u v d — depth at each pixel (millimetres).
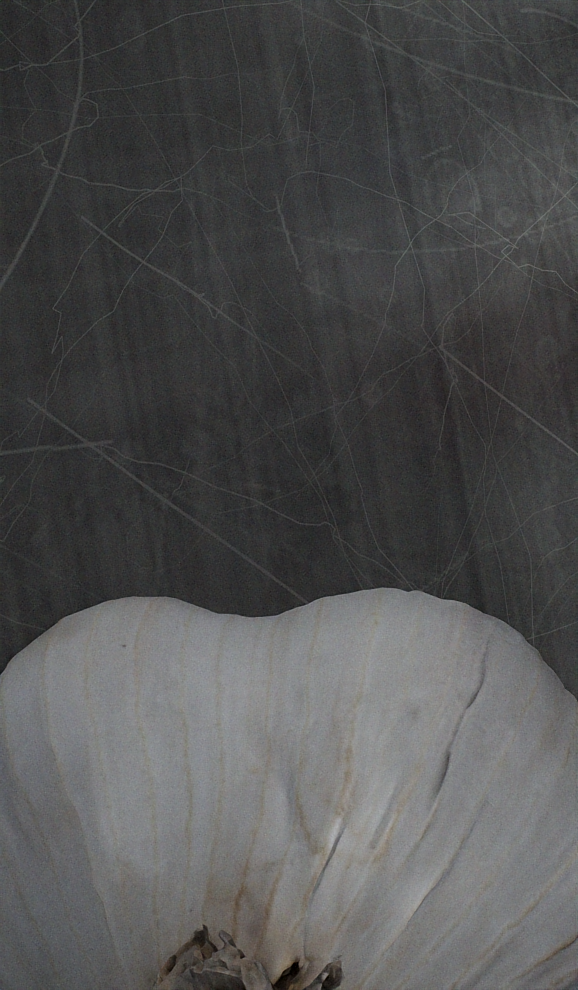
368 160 186
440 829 79
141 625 93
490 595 188
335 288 181
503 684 86
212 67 175
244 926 77
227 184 174
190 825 82
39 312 160
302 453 176
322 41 184
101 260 164
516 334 196
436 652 87
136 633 92
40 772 85
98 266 164
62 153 163
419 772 80
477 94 197
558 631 194
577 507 198
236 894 78
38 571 156
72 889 81
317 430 177
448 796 80
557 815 84
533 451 195
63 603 157
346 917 77
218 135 174
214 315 171
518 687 87
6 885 84
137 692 88
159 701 87
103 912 80
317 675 86
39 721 87
